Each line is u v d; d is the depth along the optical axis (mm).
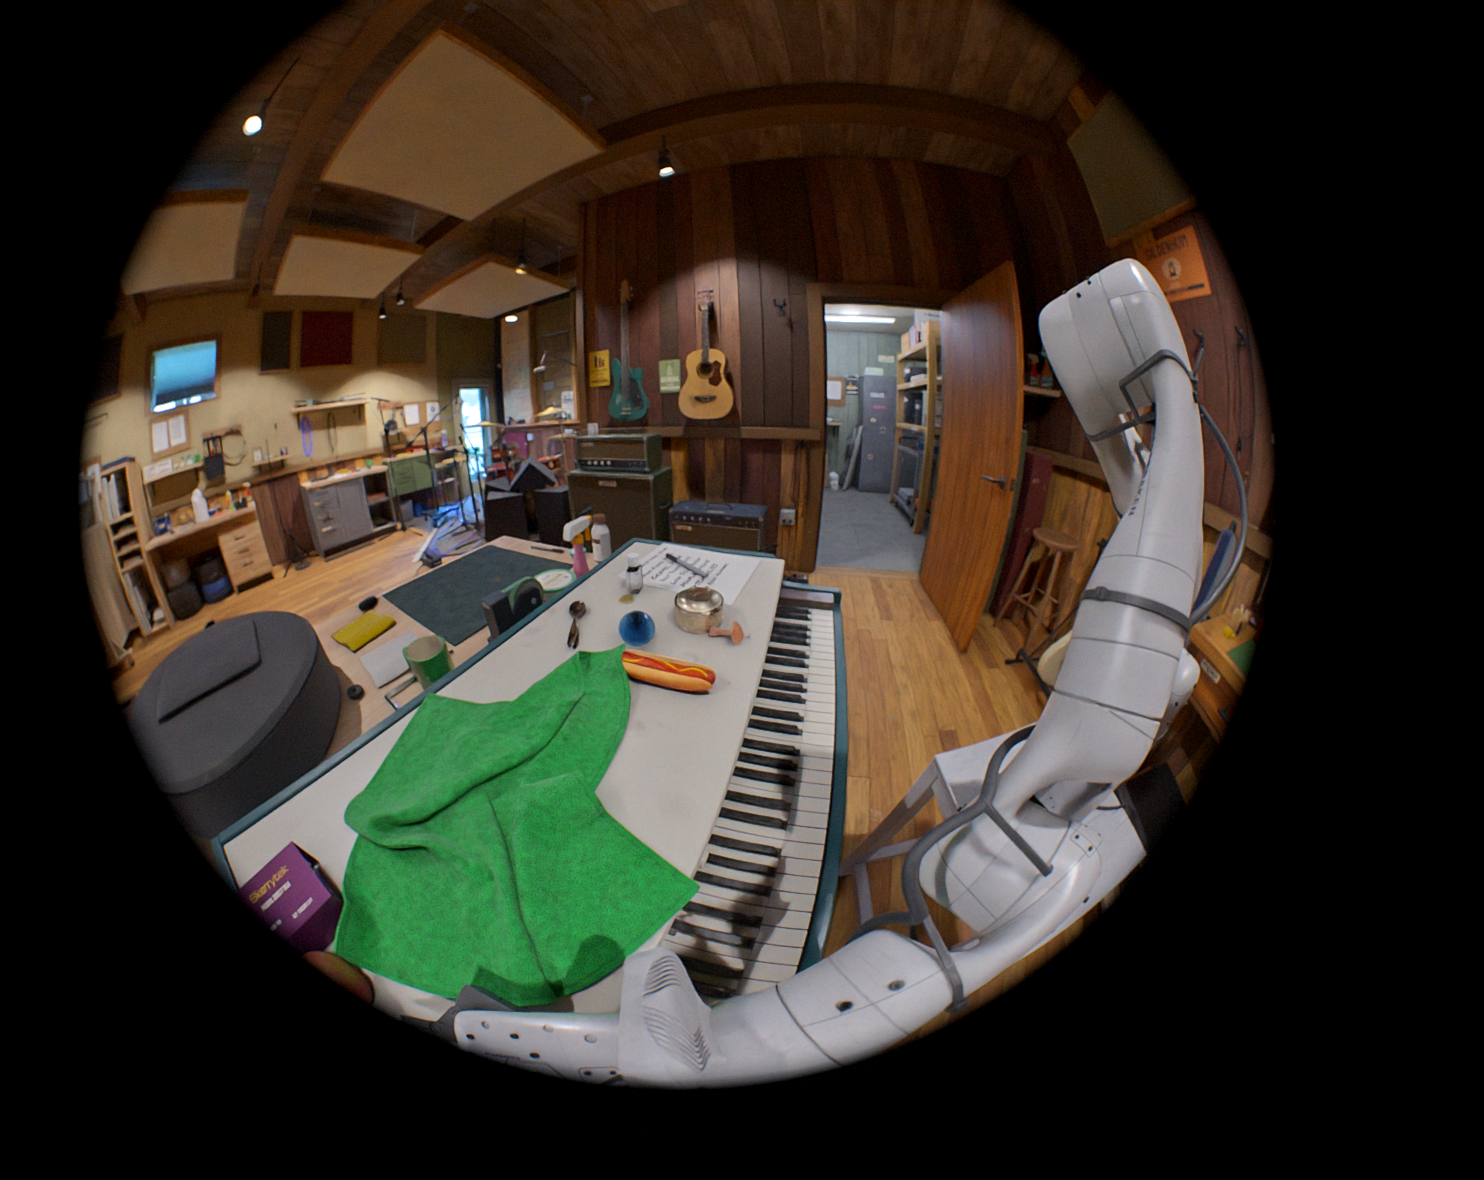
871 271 1793
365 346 3111
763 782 352
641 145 1459
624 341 2458
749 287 2132
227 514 1370
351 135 480
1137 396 72
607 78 947
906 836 568
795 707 483
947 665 1293
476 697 380
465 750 271
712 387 2239
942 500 1875
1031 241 1119
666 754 319
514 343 5160
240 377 1548
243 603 1359
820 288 1945
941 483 1902
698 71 927
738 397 2369
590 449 2475
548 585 781
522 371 5234
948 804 275
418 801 188
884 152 1382
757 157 1753
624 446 2370
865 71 698
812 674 557
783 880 207
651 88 1066
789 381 2212
